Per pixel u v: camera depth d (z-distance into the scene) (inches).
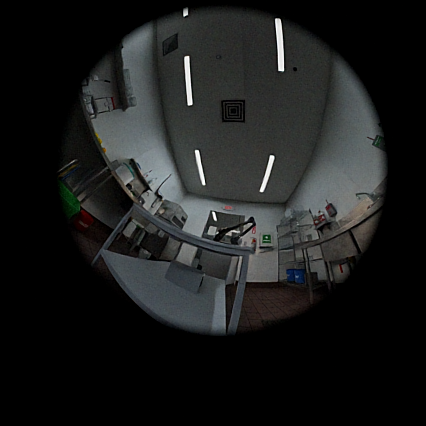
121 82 19.08
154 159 74.16
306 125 50.09
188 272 20.31
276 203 112.77
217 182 112.68
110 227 26.32
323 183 44.65
